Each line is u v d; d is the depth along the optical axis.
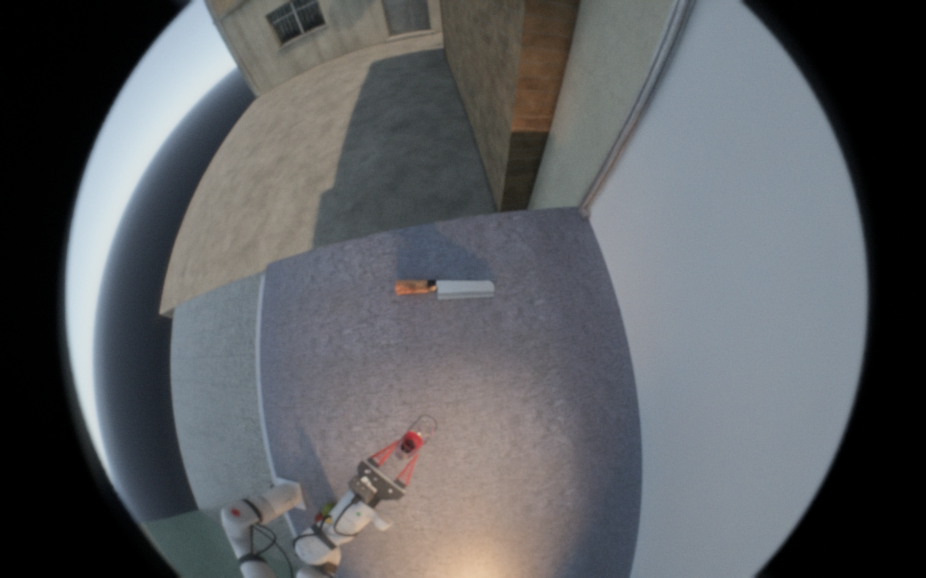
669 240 0.419
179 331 1.609
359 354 0.660
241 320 1.628
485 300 0.697
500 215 0.781
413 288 0.677
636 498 0.477
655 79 0.257
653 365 0.519
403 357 0.656
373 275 0.732
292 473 0.535
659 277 0.476
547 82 0.754
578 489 0.516
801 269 0.096
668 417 0.439
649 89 0.287
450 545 0.472
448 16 1.660
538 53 0.613
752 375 0.200
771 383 0.150
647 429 0.523
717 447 0.249
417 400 0.620
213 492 1.011
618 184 0.558
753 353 0.204
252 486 1.146
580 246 0.740
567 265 0.722
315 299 0.716
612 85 0.491
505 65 0.800
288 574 0.698
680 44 0.146
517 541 0.469
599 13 0.321
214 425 1.301
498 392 0.620
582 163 0.855
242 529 0.211
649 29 0.220
